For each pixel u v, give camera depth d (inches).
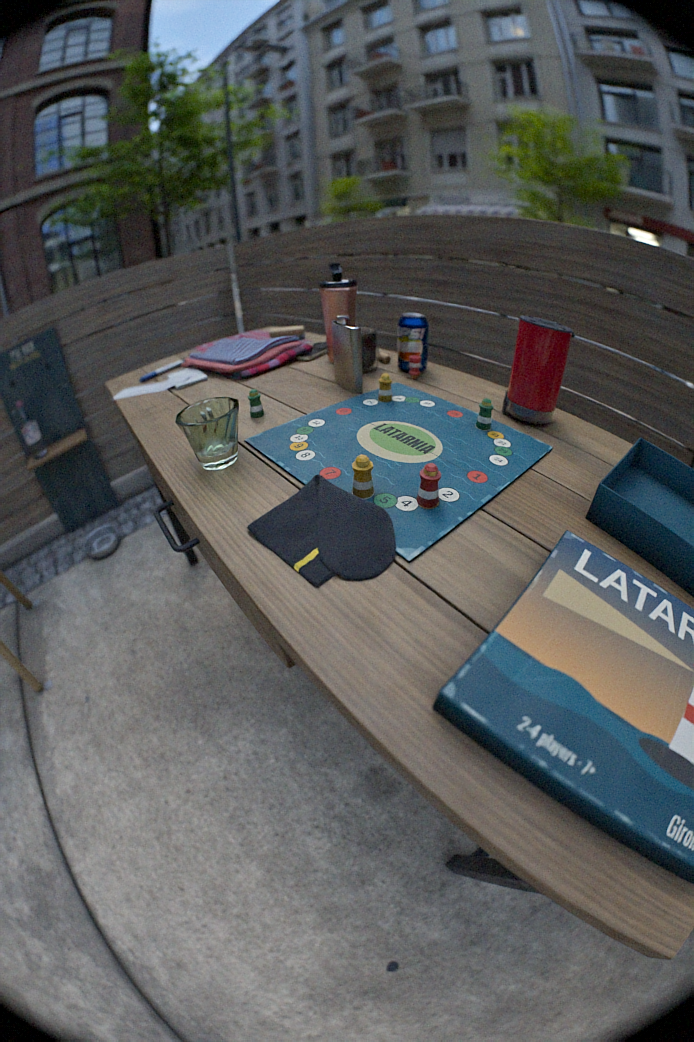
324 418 22.03
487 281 27.94
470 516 14.89
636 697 7.11
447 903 20.34
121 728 35.23
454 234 27.33
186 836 26.23
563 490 15.92
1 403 43.80
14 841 19.79
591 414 26.68
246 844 26.22
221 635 46.05
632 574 10.29
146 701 38.37
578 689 7.73
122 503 70.00
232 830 27.31
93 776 29.84
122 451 65.65
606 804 5.24
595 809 5.35
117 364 56.36
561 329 16.42
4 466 49.09
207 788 30.75
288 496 16.56
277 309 56.30
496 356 31.81
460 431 20.12
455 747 8.16
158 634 46.09
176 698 38.97
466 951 15.54
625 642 8.45
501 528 14.23
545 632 9.20
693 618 8.43
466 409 22.39
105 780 29.77
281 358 31.08
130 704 37.85
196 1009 9.22
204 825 27.46
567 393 27.71
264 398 25.69
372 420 21.49
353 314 28.22
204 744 34.71
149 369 37.25
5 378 41.54
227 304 64.12
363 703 9.39
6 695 35.85
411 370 26.69
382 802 29.65
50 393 49.02
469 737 8.28
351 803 29.77
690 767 5.03
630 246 16.04
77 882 18.77
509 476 16.65
